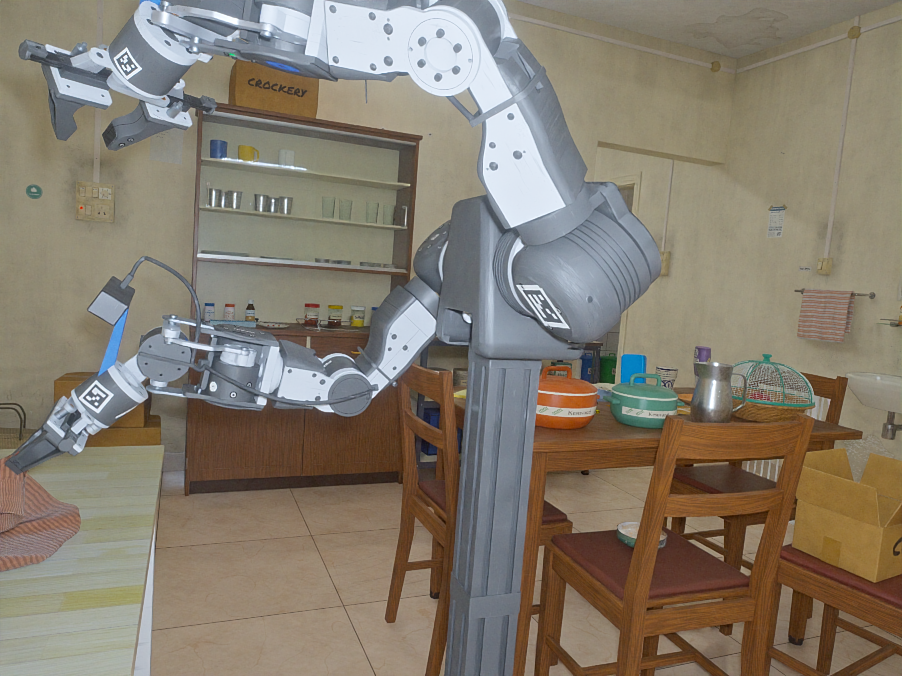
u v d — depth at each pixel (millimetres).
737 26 4059
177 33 558
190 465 3110
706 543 2556
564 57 4092
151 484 1000
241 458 3197
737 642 2193
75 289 3218
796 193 4129
